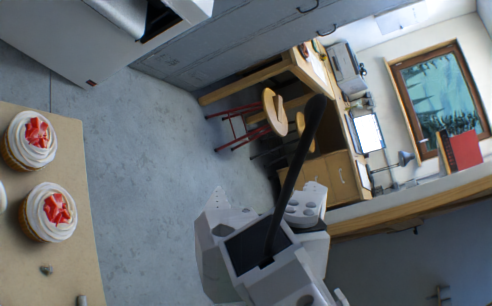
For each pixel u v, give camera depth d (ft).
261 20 6.172
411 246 10.014
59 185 1.421
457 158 8.279
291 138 12.335
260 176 10.204
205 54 6.898
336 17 6.446
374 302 10.302
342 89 10.786
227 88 8.238
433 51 10.566
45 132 1.270
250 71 11.213
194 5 4.412
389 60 10.969
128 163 6.049
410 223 8.185
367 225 7.311
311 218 0.643
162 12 4.885
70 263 1.347
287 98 12.575
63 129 1.519
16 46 4.535
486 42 9.290
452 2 9.028
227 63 7.402
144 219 5.973
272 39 6.842
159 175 6.641
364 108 11.232
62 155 1.478
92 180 5.276
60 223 1.204
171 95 7.716
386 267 10.295
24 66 4.659
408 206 6.943
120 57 5.106
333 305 0.502
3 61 4.321
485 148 9.191
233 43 6.723
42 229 1.154
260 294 0.436
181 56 6.783
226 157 8.920
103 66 5.228
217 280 0.587
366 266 10.601
